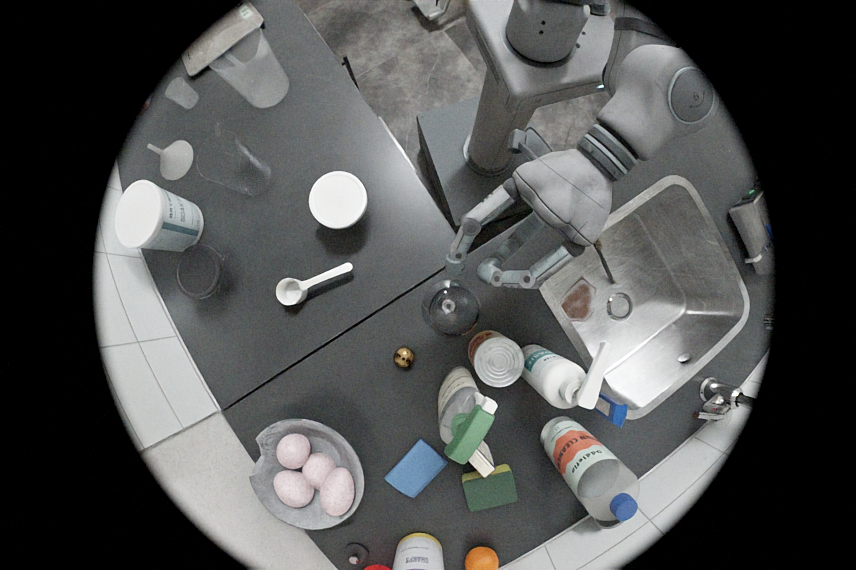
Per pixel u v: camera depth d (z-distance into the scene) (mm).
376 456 553
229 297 564
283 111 578
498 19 578
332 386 558
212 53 566
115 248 499
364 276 565
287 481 480
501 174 1179
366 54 1510
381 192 571
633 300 739
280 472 496
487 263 387
